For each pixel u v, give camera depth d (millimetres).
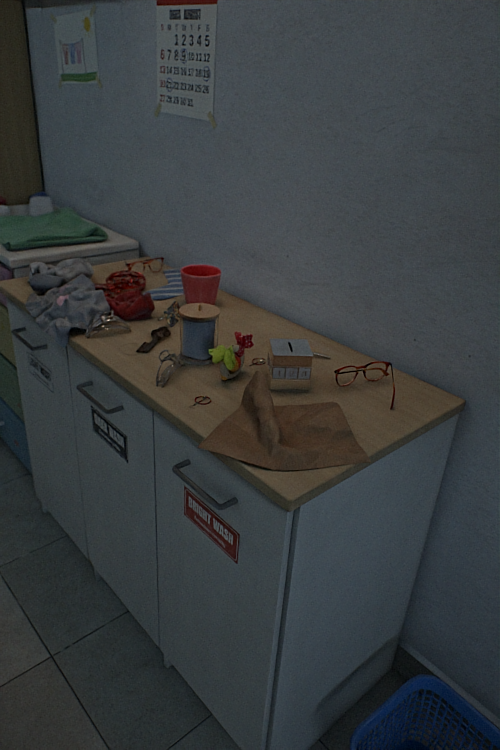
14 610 1657
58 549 1876
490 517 1209
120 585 1568
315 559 996
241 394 1124
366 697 1484
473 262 1083
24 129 2286
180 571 1248
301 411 1061
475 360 1136
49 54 2092
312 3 1194
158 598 1394
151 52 1642
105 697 1443
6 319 1818
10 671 1490
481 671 1342
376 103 1146
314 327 1449
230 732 1281
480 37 965
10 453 2322
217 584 1133
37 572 1786
